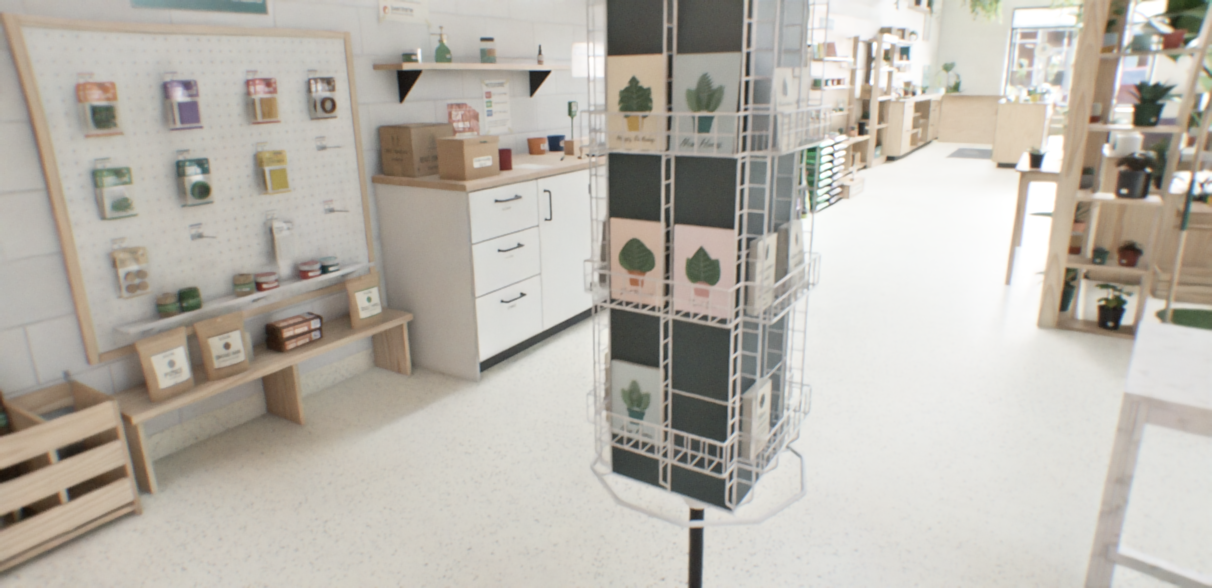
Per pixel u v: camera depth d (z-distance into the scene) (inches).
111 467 84.80
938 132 534.69
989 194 308.22
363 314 119.13
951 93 550.33
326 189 118.75
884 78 463.70
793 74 46.63
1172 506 86.98
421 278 127.48
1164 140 195.55
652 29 44.65
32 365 87.33
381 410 116.11
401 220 126.58
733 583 75.33
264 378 113.93
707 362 48.31
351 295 117.68
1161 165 168.92
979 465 96.84
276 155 107.19
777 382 54.93
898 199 299.63
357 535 84.30
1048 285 146.19
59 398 89.00
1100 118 153.18
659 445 51.49
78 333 91.09
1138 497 88.69
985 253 209.08
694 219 46.23
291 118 111.65
